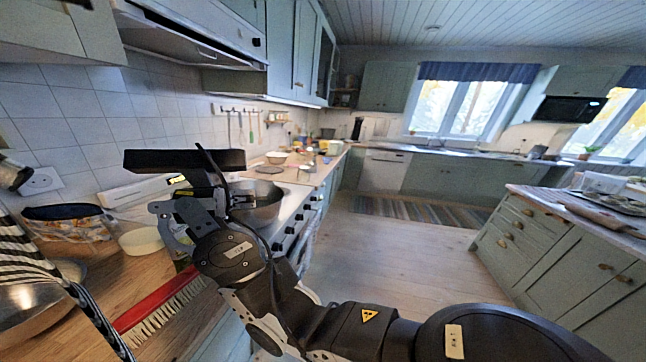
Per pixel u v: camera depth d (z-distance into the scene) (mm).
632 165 2698
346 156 2914
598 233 930
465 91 2891
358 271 1579
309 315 260
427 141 3114
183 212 220
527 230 1345
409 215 2539
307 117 2742
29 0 295
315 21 1348
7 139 378
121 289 447
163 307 386
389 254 1799
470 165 2694
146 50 710
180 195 240
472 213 2715
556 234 1154
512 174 2643
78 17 338
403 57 2741
